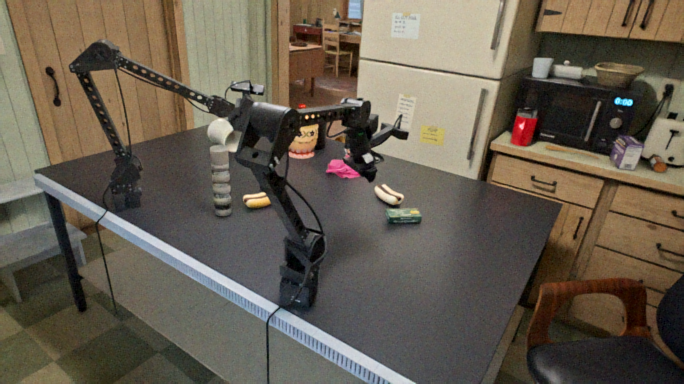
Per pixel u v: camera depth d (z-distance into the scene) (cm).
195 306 188.9
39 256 218.6
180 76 296.5
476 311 114.8
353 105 113.1
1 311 212.1
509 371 195.0
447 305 116.4
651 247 182.4
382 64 219.6
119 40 264.2
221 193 148.6
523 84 204.5
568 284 138.1
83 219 280.4
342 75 831.2
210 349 167.5
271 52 349.8
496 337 106.6
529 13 194.4
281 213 96.8
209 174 186.1
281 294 112.6
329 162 206.6
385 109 227.2
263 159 81.2
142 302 189.5
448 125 209.2
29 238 226.4
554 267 209.9
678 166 184.1
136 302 189.3
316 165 202.3
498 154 207.4
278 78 356.9
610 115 188.1
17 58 218.6
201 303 190.9
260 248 136.3
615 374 125.2
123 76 272.9
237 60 333.4
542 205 176.3
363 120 116.9
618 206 184.5
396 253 138.0
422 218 160.4
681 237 175.0
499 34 182.1
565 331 220.6
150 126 298.9
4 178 230.0
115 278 203.5
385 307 114.2
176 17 279.7
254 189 175.1
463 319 111.7
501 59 184.9
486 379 161.8
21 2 213.0
